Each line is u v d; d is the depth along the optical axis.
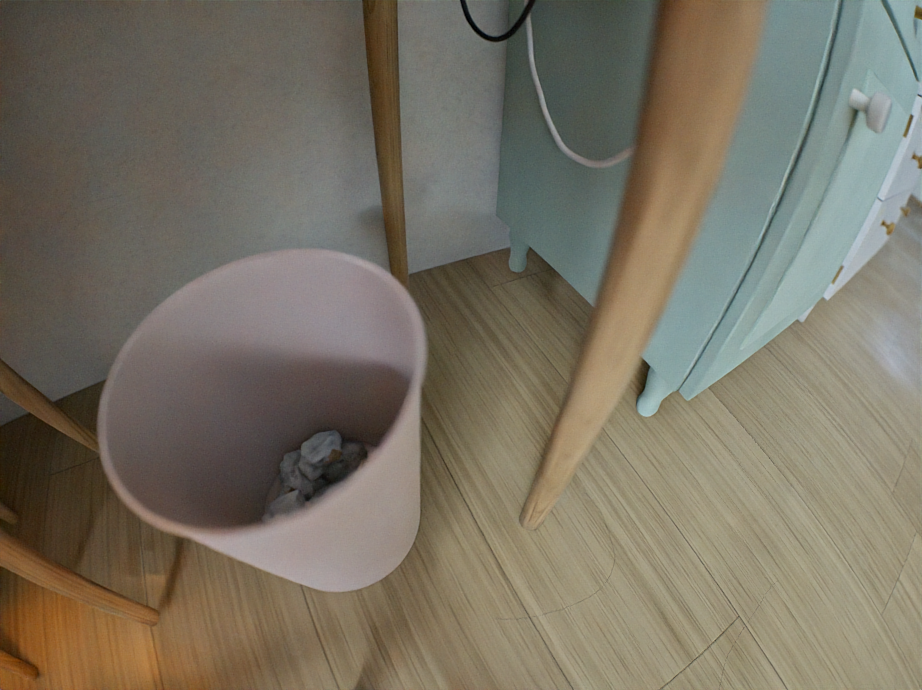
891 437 0.416
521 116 0.474
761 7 0.066
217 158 0.402
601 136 0.367
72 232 0.345
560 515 0.393
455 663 0.290
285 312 0.317
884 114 0.129
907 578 0.254
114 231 0.381
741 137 0.230
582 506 0.399
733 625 0.288
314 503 0.156
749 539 0.352
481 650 0.299
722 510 0.381
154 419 0.234
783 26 0.154
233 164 0.417
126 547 0.329
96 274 0.398
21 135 0.233
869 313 0.649
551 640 0.303
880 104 0.128
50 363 0.421
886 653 0.198
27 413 0.433
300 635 0.299
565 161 0.434
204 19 0.283
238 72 0.346
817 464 0.406
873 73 0.138
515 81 0.454
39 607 0.241
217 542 0.156
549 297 0.634
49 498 0.346
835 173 0.204
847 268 0.490
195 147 0.378
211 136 0.380
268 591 0.326
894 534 0.305
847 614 0.256
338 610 0.321
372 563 0.279
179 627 0.282
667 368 0.392
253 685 0.257
